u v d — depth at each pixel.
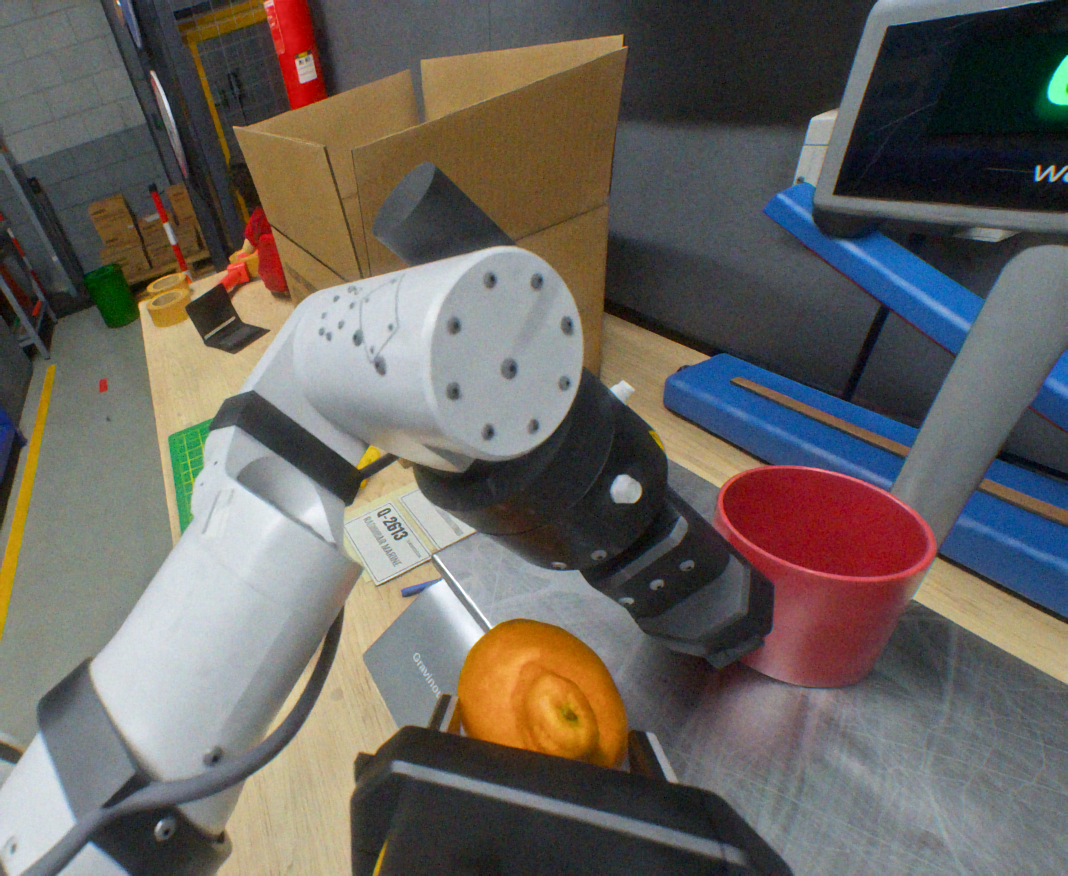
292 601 0.177
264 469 0.231
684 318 0.745
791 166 0.562
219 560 0.179
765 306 0.638
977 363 0.289
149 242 4.289
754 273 0.635
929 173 0.272
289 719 0.185
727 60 0.581
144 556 1.943
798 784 0.291
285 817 0.430
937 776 0.284
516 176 0.551
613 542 0.229
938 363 0.516
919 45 0.260
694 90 0.622
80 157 4.626
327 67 1.573
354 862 0.180
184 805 0.166
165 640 0.175
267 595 0.175
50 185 4.659
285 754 0.466
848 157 0.296
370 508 0.666
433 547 0.595
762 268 0.625
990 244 0.460
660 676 0.345
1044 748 0.285
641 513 0.226
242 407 0.226
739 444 0.585
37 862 0.142
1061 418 0.385
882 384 0.562
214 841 0.179
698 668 0.343
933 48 0.257
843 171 0.300
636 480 0.223
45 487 2.472
